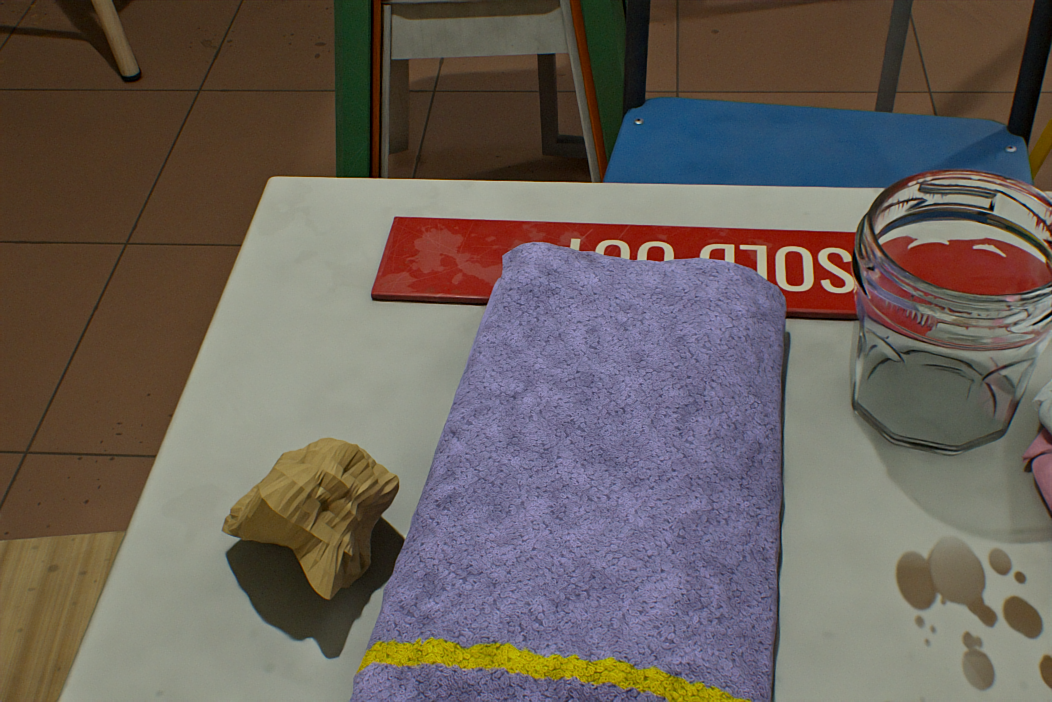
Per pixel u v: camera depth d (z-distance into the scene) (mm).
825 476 510
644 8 1157
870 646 454
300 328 588
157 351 1660
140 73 2132
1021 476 505
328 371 567
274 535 456
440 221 632
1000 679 442
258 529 458
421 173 1909
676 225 627
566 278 546
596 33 1401
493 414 502
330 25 2233
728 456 486
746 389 507
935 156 1136
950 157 1134
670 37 2148
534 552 451
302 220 645
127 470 1516
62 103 2096
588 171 1892
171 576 491
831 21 2158
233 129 2017
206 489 521
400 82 1839
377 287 600
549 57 1773
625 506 463
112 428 1566
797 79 2038
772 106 1204
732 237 612
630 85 1201
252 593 483
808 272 591
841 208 630
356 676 442
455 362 567
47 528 1459
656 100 1221
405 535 499
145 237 1832
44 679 798
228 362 574
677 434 486
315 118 2028
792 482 509
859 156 1141
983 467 509
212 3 2309
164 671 461
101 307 1728
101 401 1600
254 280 614
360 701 431
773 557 470
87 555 865
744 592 450
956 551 481
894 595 469
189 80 2127
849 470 512
